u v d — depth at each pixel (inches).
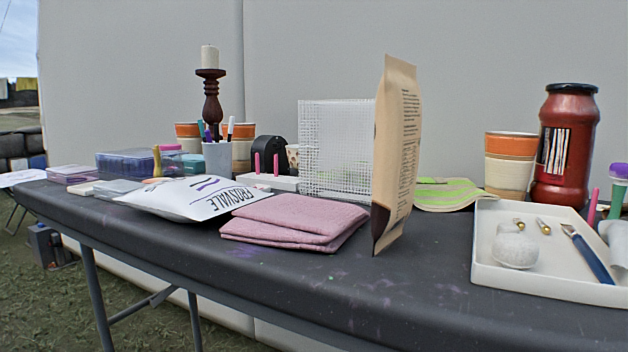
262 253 11.61
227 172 24.15
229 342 47.16
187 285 14.28
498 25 22.11
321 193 19.04
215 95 28.54
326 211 14.09
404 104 10.30
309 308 9.97
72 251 64.54
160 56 39.52
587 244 10.94
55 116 57.54
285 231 12.11
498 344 7.38
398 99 10.07
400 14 25.25
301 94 31.02
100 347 43.86
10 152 137.09
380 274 10.14
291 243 11.66
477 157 24.65
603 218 15.18
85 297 56.40
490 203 16.95
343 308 9.35
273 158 25.14
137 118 44.04
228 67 34.60
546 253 11.29
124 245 14.68
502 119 23.29
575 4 19.33
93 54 47.24
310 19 29.10
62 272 65.23
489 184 18.03
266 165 24.65
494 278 9.08
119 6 42.11
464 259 11.15
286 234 11.88
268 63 32.12
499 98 23.11
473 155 24.77
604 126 20.03
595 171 20.81
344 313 9.37
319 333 11.12
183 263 12.63
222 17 33.76
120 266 54.56
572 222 14.46
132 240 14.22
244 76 33.83
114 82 45.47
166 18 37.88
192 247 12.40
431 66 24.95
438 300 8.65
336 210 14.20
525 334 7.19
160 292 33.21
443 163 25.96
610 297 7.57
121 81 44.55
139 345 45.19
